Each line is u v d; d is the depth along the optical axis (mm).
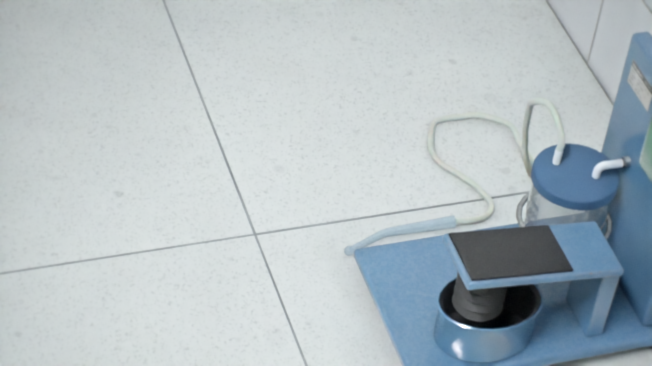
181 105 2506
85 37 2599
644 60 2114
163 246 2296
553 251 2108
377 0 2735
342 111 2530
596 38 2621
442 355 2160
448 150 2489
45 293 2214
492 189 2438
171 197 2365
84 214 2325
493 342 2129
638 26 2484
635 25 2493
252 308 2229
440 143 2499
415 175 2444
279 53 2615
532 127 2544
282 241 2323
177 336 2182
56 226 2304
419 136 2506
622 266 2257
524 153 2343
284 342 2192
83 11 2645
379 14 2709
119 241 2295
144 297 2225
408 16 2712
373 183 2423
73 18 2630
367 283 2248
